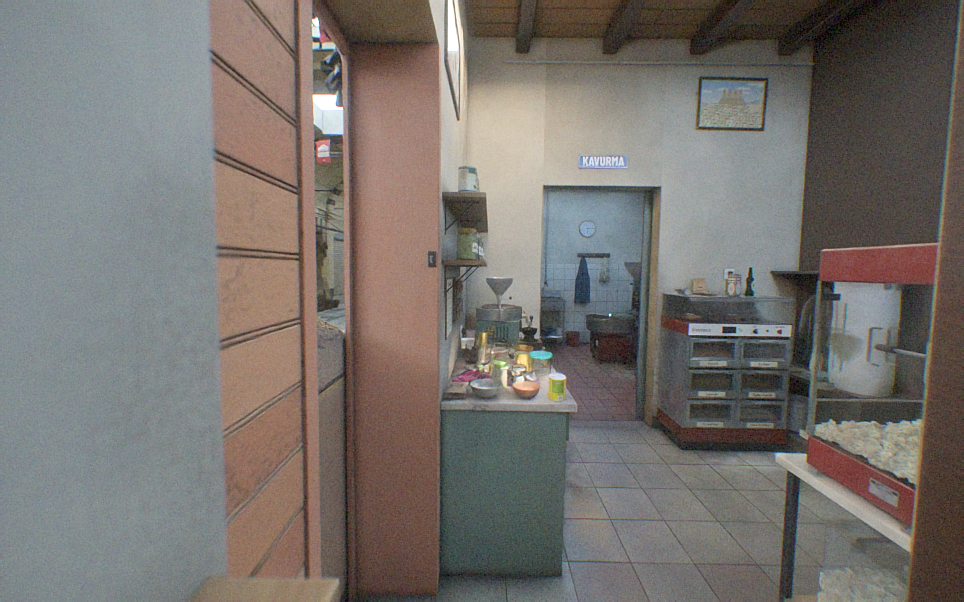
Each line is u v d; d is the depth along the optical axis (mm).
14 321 163
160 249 235
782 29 2888
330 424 1345
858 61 2643
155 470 233
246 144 615
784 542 1251
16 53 163
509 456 1623
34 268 170
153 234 230
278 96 714
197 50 262
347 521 1522
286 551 763
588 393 4116
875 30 2528
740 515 2088
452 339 2099
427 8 1221
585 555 1780
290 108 762
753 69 3031
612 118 3067
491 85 3059
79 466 190
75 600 189
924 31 2241
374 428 1506
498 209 3123
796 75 3031
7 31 159
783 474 2518
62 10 180
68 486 185
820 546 1859
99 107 197
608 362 5510
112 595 208
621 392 4165
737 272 3139
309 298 839
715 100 3043
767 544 1868
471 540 1650
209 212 275
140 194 221
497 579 1636
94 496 197
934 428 728
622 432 3137
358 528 1534
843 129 2749
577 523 2004
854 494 1039
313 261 858
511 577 1648
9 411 162
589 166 3087
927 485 738
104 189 200
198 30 263
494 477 1630
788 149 3070
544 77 3051
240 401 605
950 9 2115
